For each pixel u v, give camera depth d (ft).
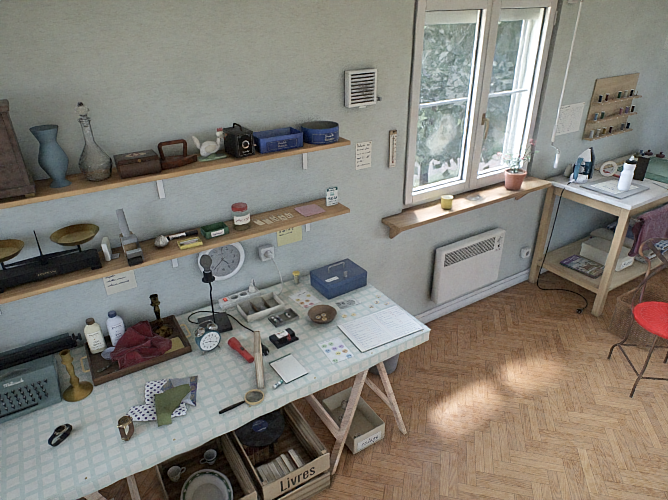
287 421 8.597
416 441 8.309
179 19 6.038
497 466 7.837
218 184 7.194
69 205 6.211
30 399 5.909
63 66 5.587
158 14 5.893
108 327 6.767
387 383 7.560
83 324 6.938
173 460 7.746
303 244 8.501
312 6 6.884
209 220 7.349
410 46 8.051
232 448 7.301
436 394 9.292
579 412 8.829
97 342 6.725
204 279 6.934
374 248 9.484
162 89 6.256
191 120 6.610
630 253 10.849
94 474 5.056
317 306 7.608
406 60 8.120
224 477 7.475
